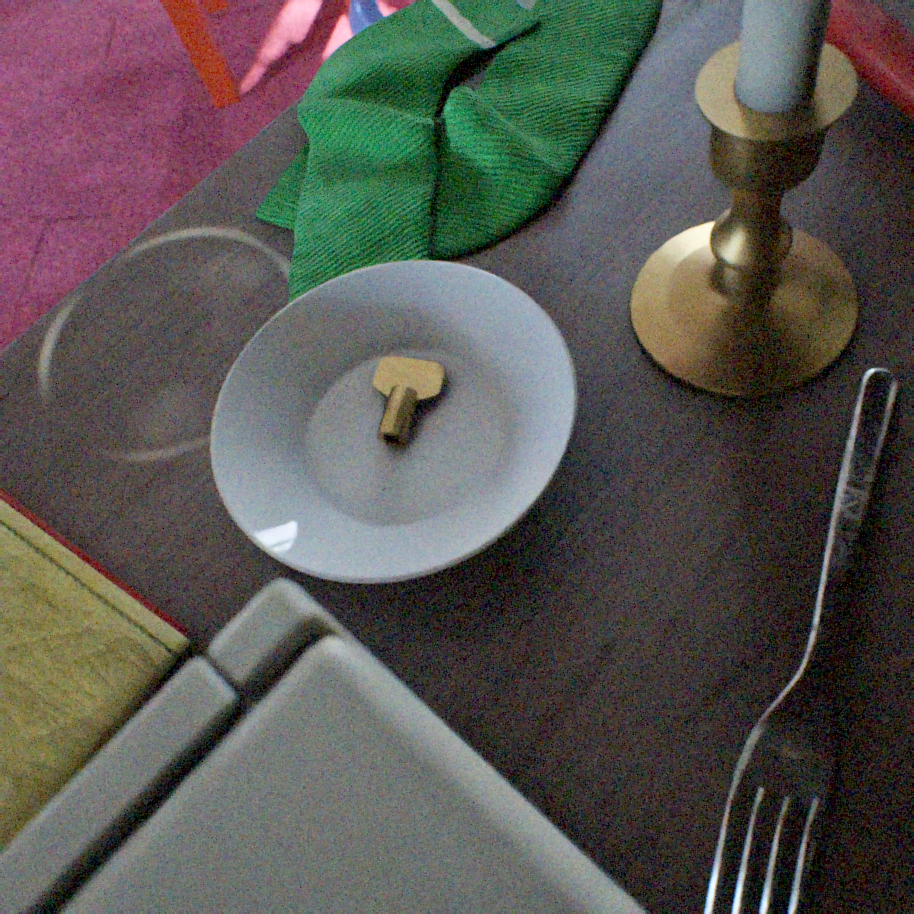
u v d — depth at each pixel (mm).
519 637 284
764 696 262
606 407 317
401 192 368
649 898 243
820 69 238
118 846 131
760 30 216
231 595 310
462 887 116
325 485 314
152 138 1780
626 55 393
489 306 319
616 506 298
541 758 265
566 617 284
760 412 305
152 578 319
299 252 373
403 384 320
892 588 269
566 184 369
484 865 117
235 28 1899
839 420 298
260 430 317
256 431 316
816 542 280
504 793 123
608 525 296
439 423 317
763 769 248
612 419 314
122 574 322
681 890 243
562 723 269
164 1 1580
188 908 121
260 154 413
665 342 318
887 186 339
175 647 297
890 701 255
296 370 329
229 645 138
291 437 322
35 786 281
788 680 263
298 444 323
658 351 319
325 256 368
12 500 342
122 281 392
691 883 243
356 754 127
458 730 274
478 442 311
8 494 344
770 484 292
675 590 281
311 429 326
